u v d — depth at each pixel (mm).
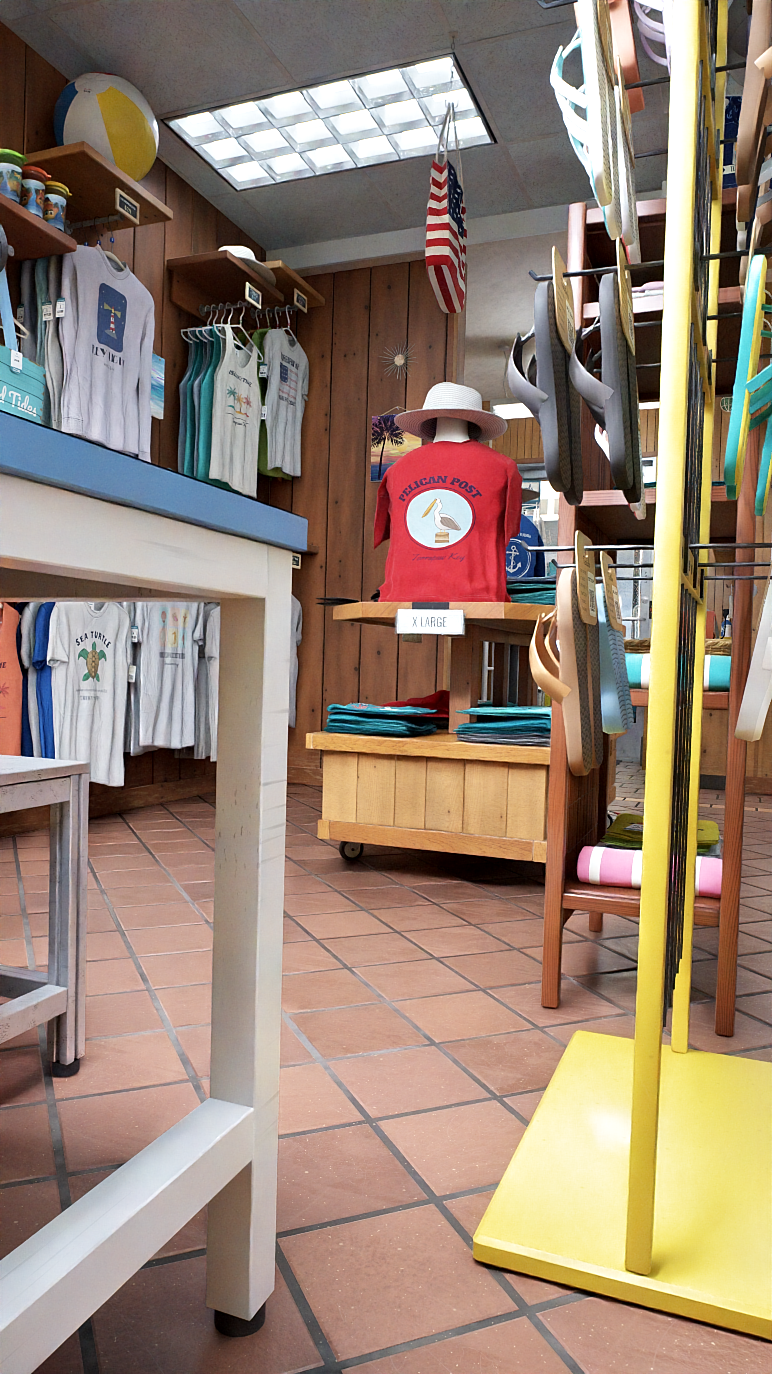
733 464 912
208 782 4339
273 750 847
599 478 2031
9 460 520
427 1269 961
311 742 2731
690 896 1442
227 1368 816
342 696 4663
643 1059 908
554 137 3584
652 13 2882
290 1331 865
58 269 3048
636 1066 911
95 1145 1186
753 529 1566
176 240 3946
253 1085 840
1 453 514
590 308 1662
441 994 1778
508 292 4821
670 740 893
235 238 4384
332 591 4671
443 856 3059
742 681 1577
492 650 6748
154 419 3857
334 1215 1052
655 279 1878
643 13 1323
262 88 3331
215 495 720
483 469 2570
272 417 4318
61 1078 1372
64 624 3063
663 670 894
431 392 2638
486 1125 1269
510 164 3784
